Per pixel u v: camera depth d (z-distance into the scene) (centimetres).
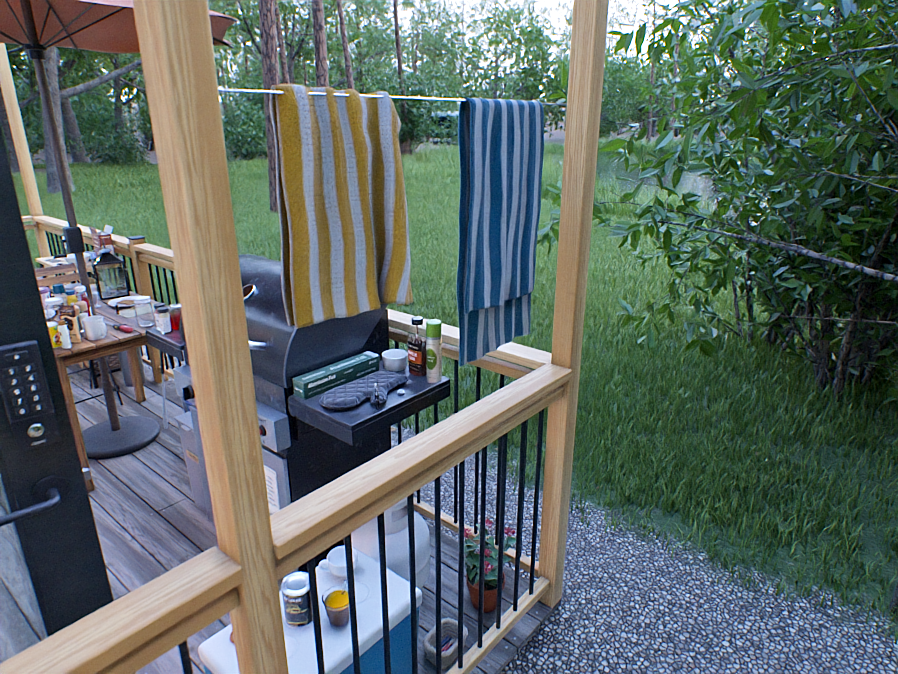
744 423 350.3
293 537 110.7
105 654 87.2
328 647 157.7
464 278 150.9
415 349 197.4
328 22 3953.5
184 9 77.1
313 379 185.0
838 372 380.8
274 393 192.4
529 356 195.5
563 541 212.0
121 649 88.9
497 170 146.9
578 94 161.2
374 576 182.3
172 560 242.0
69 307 269.0
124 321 303.3
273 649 114.4
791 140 318.3
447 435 146.2
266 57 1139.8
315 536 115.0
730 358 460.9
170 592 97.4
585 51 156.9
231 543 103.5
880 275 210.5
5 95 455.8
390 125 116.5
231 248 89.5
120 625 91.1
